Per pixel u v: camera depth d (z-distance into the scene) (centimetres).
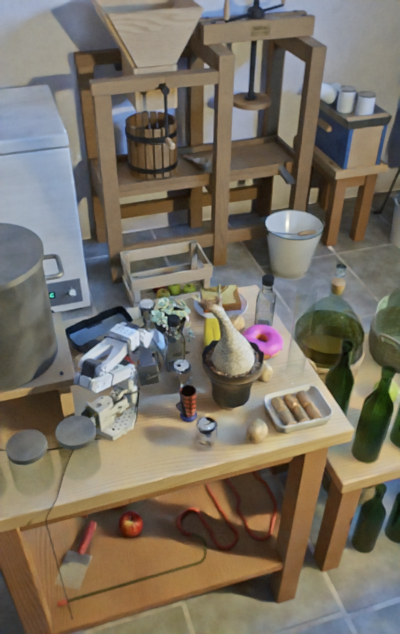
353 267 314.1
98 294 295.6
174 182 284.4
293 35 269.1
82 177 312.4
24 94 261.5
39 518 114.7
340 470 154.5
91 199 321.5
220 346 123.5
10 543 121.7
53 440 125.8
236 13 285.5
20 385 115.7
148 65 251.9
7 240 110.7
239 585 183.1
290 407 130.3
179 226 345.5
